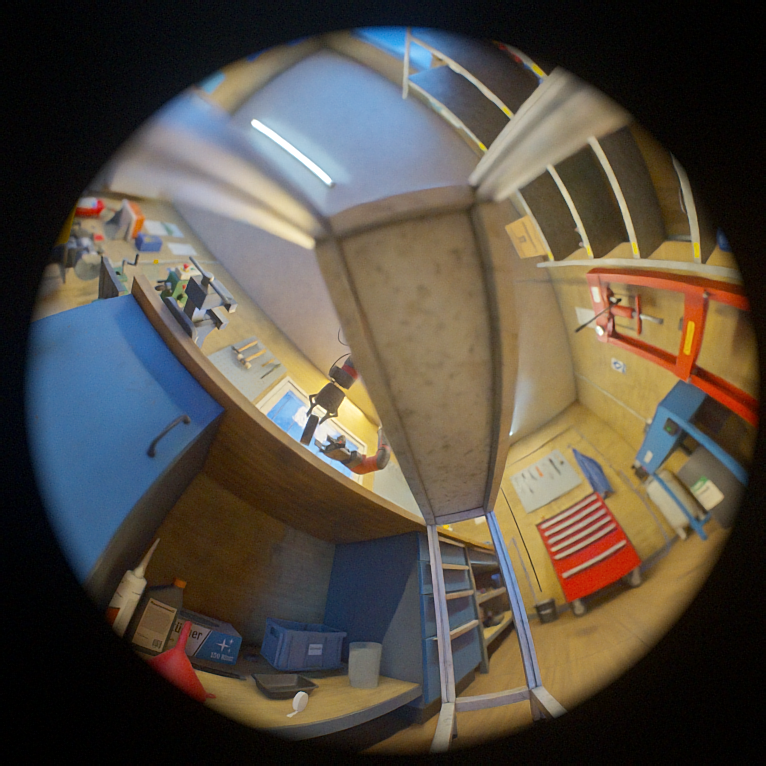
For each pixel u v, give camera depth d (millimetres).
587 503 973
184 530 378
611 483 1162
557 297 1497
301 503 615
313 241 200
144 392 199
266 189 72
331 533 798
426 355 341
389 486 1786
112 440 111
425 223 225
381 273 269
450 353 338
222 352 1013
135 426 163
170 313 273
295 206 108
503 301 251
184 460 276
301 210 119
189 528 401
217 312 423
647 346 573
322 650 275
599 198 350
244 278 1444
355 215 193
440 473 527
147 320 233
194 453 330
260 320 1556
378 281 276
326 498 574
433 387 376
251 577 470
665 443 440
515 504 1926
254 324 1456
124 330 170
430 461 496
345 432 1782
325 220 188
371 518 654
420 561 592
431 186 168
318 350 1893
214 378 344
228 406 377
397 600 485
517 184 117
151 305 224
